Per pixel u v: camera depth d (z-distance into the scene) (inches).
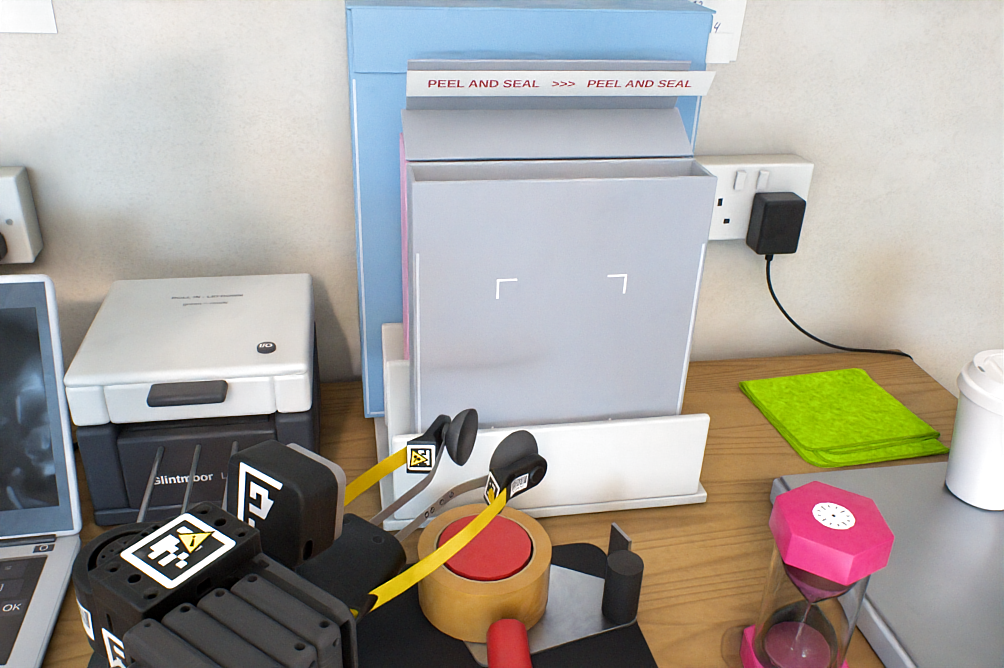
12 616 25.56
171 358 28.06
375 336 33.65
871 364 42.09
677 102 31.41
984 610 26.04
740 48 35.64
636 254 27.50
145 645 11.18
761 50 35.83
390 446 31.83
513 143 27.83
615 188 26.31
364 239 31.72
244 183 34.60
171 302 31.60
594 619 26.66
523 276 27.15
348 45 28.51
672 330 29.08
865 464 34.76
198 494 29.61
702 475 33.71
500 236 26.37
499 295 27.31
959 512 30.11
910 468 32.29
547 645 25.69
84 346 28.53
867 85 37.40
